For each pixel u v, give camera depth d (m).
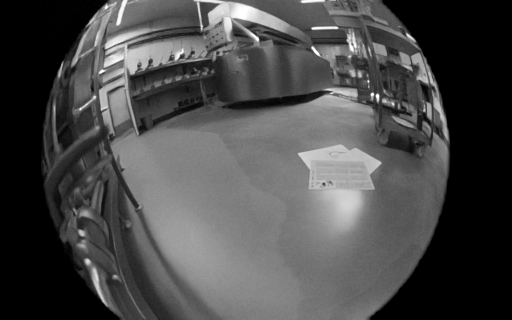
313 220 0.385
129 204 0.567
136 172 0.904
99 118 0.335
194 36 3.349
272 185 0.578
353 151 0.658
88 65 0.205
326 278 0.204
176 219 0.477
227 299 0.207
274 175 0.633
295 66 1.723
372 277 0.121
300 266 0.264
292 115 1.456
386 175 0.417
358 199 0.388
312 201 0.455
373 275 0.125
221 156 0.887
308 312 0.129
